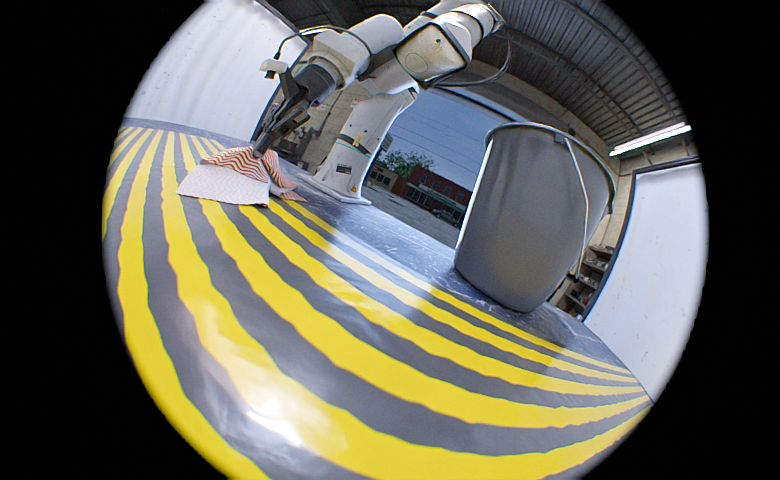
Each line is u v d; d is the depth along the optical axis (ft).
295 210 0.741
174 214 0.214
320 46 0.580
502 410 0.218
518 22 3.945
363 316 0.372
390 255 0.834
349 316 0.350
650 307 0.506
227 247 0.296
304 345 0.228
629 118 3.556
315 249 0.536
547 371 0.380
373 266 0.636
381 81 0.997
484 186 0.972
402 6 5.687
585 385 0.297
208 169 0.486
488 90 7.786
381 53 0.753
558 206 0.654
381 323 0.377
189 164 0.441
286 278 0.346
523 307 0.811
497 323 0.627
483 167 1.056
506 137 0.856
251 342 0.172
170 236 0.171
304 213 0.767
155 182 0.187
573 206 0.624
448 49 0.590
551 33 3.357
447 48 0.586
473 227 0.990
